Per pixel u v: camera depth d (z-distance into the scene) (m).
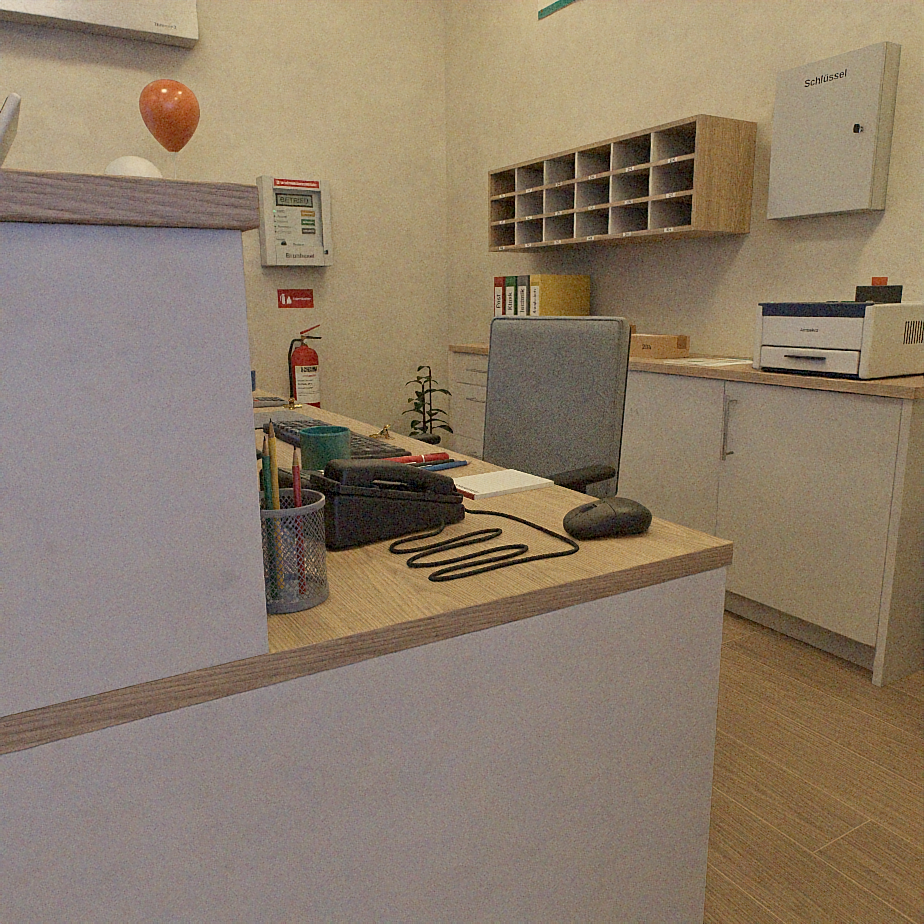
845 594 2.098
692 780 0.932
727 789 1.625
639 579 0.825
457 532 0.940
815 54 2.468
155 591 0.568
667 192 2.812
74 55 3.475
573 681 0.801
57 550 0.530
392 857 0.722
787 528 2.234
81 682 0.553
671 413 2.574
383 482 1.063
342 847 0.691
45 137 3.473
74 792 0.564
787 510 2.227
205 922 0.635
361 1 4.082
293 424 1.625
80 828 0.570
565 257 3.654
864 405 1.991
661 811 0.912
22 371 0.500
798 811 1.553
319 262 4.099
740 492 2.365
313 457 1.140
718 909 1.307
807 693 2.013
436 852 0.748
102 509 0.540
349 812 0.689
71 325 0.510
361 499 0.877
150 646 0.573
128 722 0.576
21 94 3.400
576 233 3.157
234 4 3.773
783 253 2.649
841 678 2.090
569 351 1.829
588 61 3.369
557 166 3.305
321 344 4.298
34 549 0.522
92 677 0.556
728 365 2.488
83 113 3.531
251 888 0.652
